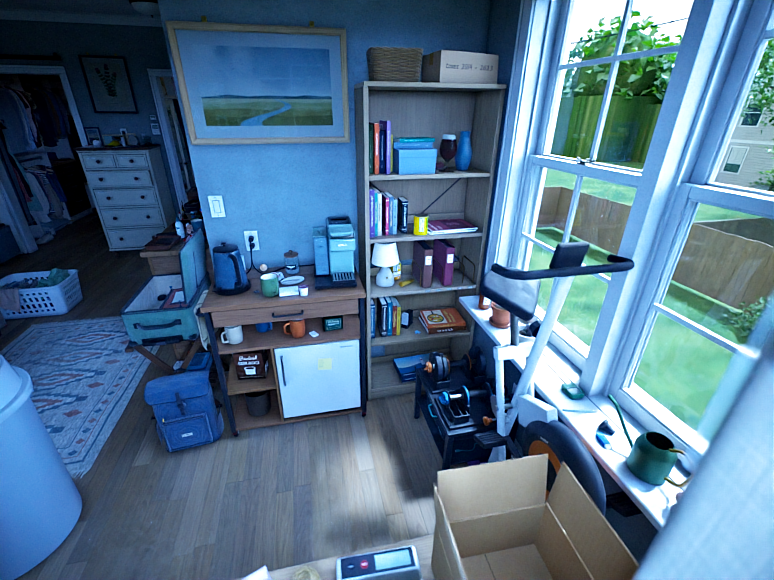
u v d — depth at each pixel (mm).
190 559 1540
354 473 1909
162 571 1499
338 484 1853
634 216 1155
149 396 1854
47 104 5471
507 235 1951
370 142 1799
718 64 947
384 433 2148
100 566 1514
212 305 1731
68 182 6016
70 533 1631
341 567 818
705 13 910
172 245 2447
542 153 1745
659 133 1052
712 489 271
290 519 1693
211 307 1717
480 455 1820
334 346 1971
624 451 1193
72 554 1554
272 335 1970
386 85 1621
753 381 245
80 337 3022
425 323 2361
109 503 1756
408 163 1821
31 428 1452
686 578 291
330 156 1990
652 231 1147
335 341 1967
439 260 2210
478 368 1984
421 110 1966
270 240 2113
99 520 1683
